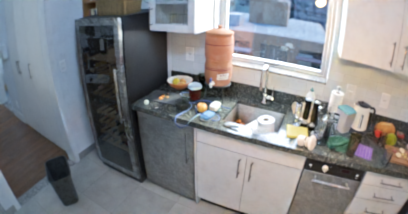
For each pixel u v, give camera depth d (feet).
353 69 5.515
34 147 8.818
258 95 6.954
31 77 8.044
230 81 7.156
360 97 5.696
